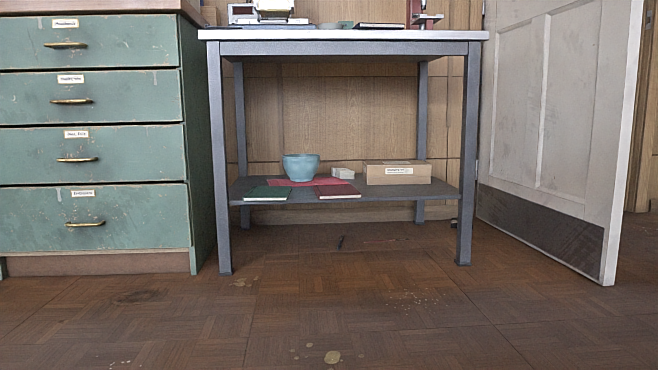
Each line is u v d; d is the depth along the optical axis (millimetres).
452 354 948
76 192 1335
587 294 1240
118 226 1367
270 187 1570
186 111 1354
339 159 2058
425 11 1965
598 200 1287
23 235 1349
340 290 1303
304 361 930
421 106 1945
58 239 1359
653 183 2203
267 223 2070
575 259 1398
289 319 1122
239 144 1915
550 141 1535
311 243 1773
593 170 1305
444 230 1940
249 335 1043
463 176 1434
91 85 1284
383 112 2033
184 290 1312
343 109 2017
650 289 1261
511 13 1744
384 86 2012
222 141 1353
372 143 2056
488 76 1965
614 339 990
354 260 1565
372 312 1156
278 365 916
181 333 1053
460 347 976
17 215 1336
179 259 1452
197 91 1509
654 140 2162
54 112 1290
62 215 1347
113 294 1283
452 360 925
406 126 2053
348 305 1200
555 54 1486
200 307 1196
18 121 1286
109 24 1258
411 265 1506
